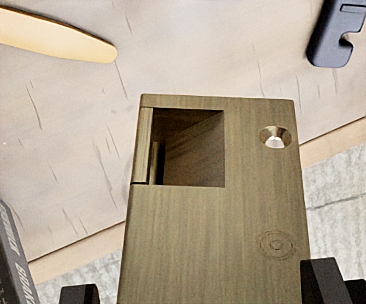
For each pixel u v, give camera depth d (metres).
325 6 0.383
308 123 0.427
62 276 1.721
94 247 0.424
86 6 0.339
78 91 0.363
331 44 0.390
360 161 1.849
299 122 0.424
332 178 1.849
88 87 0.363
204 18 0.364
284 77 0.402
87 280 1.756
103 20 0.346
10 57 0.340
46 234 0.407
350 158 1.831
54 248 0.414
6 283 0.325
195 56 0.375
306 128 0.429
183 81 0.381
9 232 0.361
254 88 0.399
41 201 0.393
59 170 0.385
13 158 0.372
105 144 0.386
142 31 0.356
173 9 0.355
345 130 0.441
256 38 0.381
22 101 0.355
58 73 0.353
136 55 0.363
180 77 0.379
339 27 0.385
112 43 0.354
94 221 0.413
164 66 0.372
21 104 0.356
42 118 0.364
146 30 0.357
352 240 2.016
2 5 0.325
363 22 0.390
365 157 1.848
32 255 0.412
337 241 1.996
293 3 0.377
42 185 0.387
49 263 0.419
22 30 0.331
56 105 0.363
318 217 1.914
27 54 0.342
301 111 0.420
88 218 0.411
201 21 0.364
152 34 0.359
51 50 0.341
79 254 0.423
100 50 0.350
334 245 2.001
